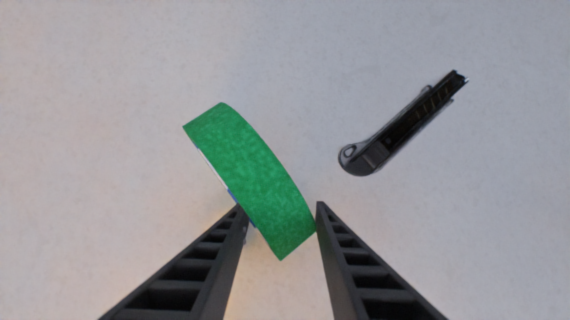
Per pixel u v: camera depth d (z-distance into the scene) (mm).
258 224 120
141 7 232
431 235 224
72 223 192
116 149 206
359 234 216
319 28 250
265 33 242
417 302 71
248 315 195
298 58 241
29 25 217
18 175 194
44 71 211
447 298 215
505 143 250
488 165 244
